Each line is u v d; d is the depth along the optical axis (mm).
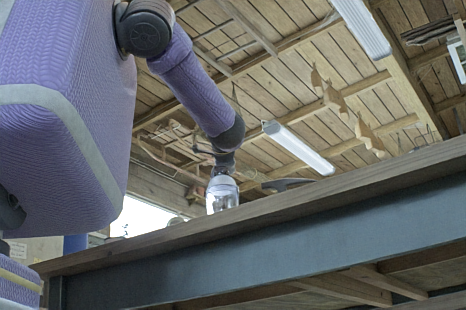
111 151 788
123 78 945
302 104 4314
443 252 1093
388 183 907
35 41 650
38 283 715
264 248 1067
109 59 818
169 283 1184
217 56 3609
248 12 3244
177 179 4944
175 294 1162
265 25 3376
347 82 4100
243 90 4047
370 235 940
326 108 4238
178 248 1199
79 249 1447
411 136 5106
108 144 775
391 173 884
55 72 629
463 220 846
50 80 619
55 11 693
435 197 891
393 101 4448
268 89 4054
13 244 3101
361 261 932
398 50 3727
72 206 746
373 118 4678
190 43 970
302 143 4588
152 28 898
